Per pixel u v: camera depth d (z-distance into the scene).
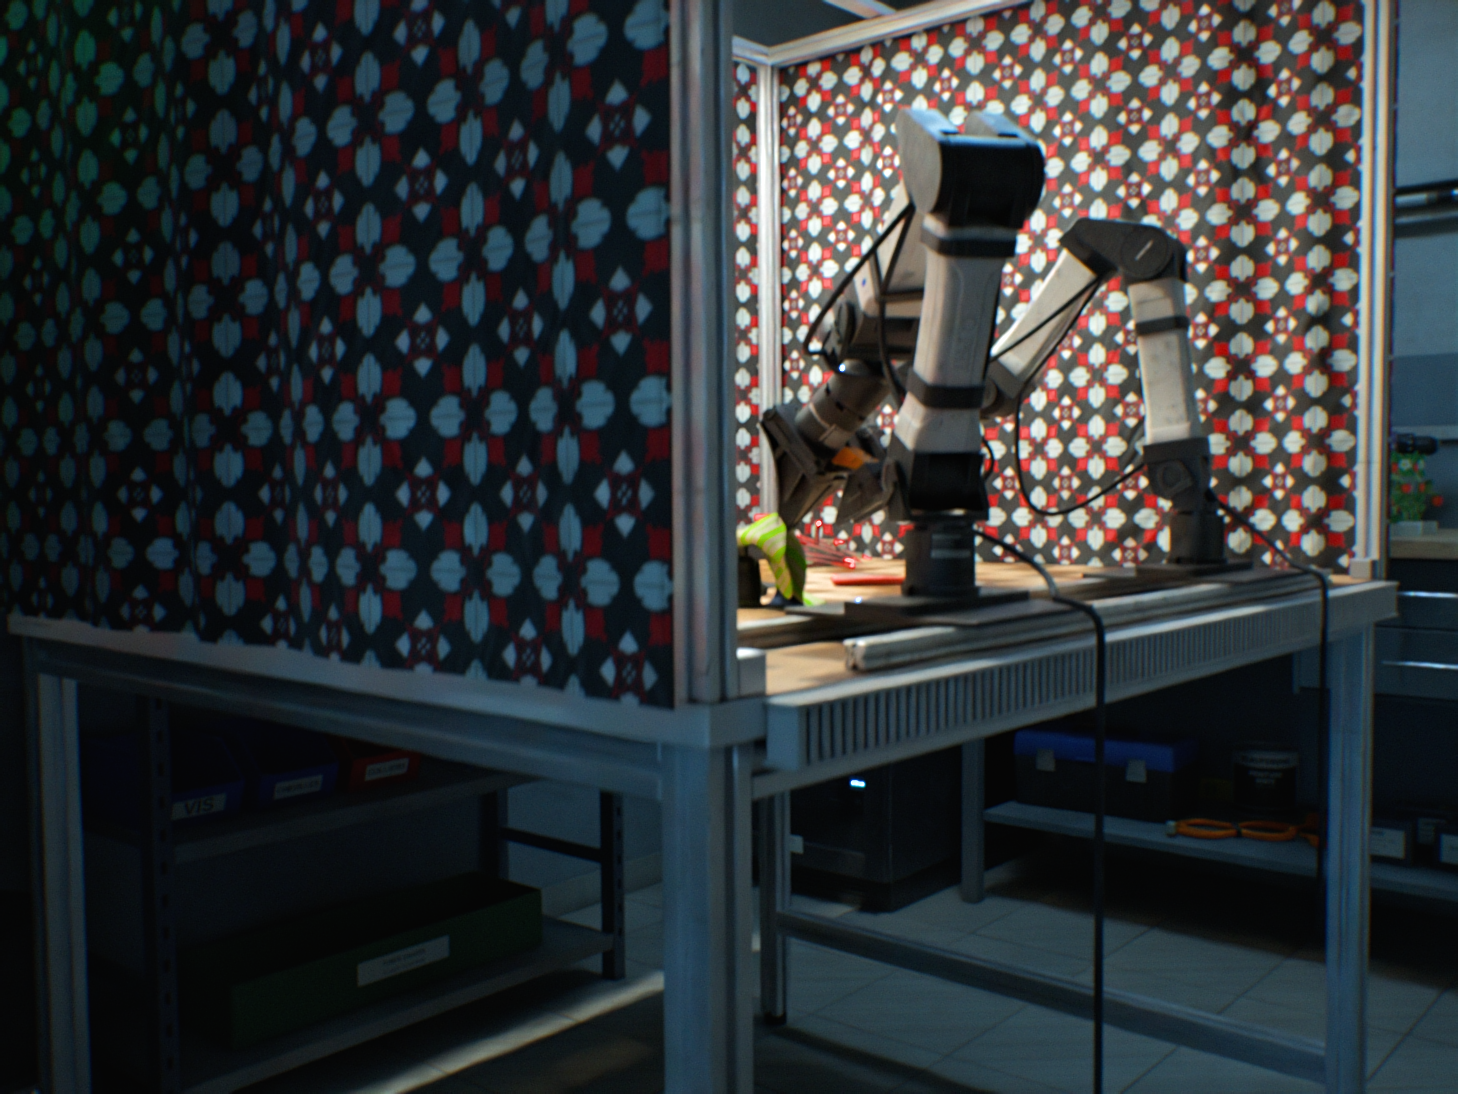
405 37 0.998
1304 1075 1.922
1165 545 2.103
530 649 0.938
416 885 2.928
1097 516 2.163
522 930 2.708
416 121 0.996
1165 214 2.077
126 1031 2.329
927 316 1.167
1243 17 1.982
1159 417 1.615
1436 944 2.995
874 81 2.409
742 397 2.573
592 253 0.852
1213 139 2.009
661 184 0.815
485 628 0.967
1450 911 3.171
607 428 0.853
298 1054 2.251
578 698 0.930
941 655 1.069
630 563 0.848
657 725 0.881
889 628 1.269
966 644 1.096
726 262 0.851
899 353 1.368
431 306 0.996
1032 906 3.286
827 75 2.476
